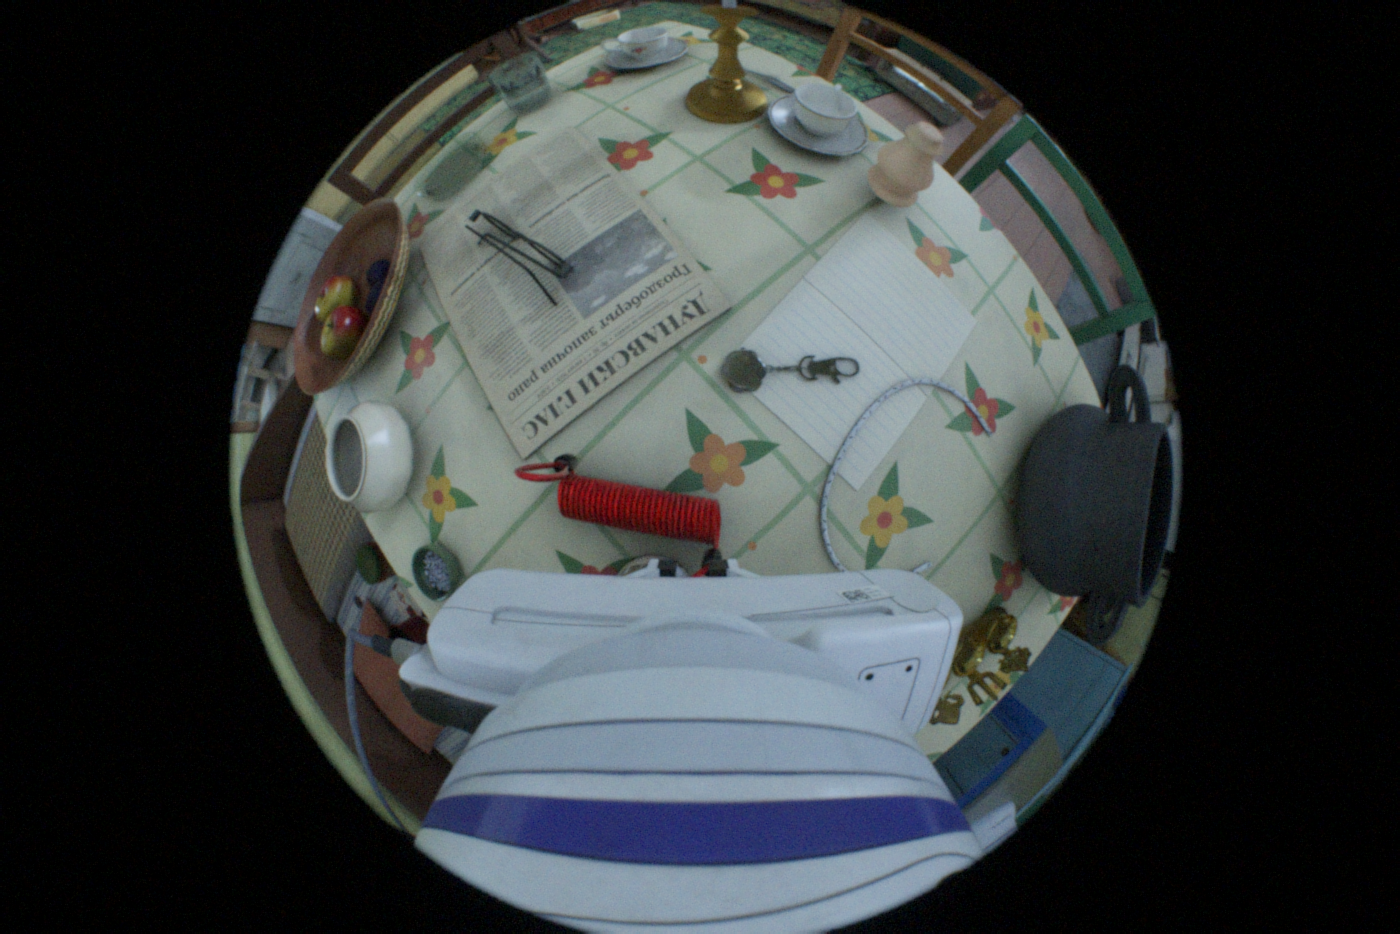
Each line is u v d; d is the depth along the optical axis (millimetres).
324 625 621
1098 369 1026
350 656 98
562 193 301
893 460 316
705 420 317
